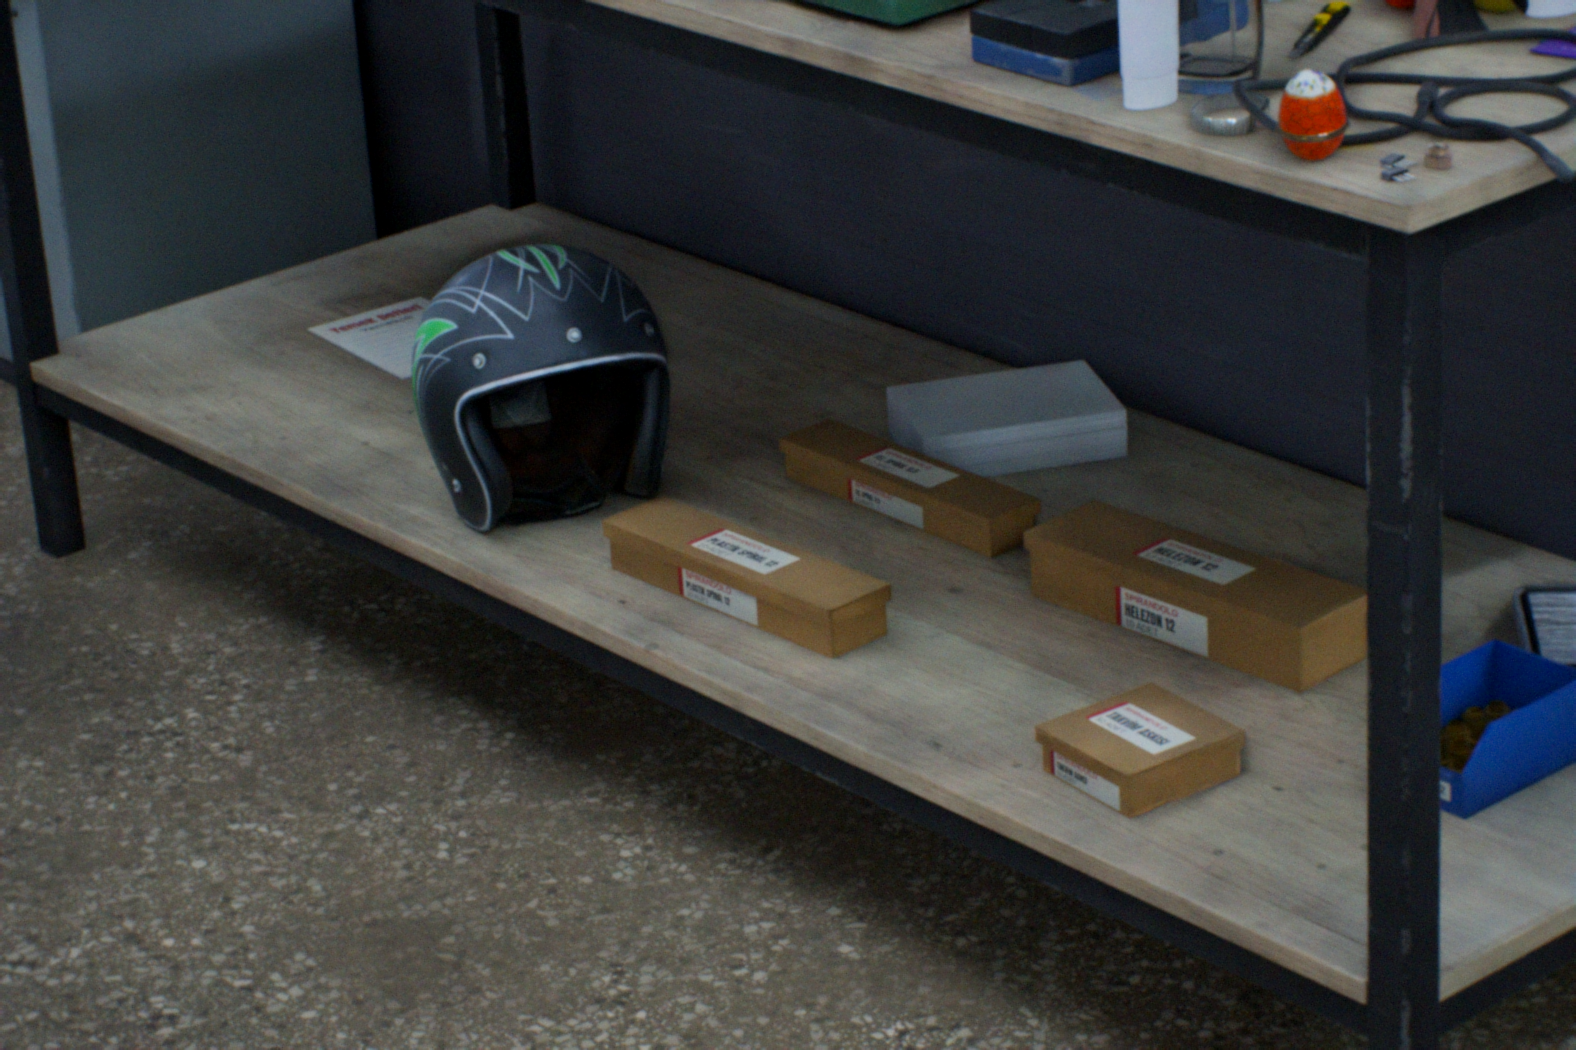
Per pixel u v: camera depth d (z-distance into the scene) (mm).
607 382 4000
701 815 3878
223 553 4536
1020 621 3674
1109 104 2983
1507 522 3846
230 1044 3530
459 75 5002
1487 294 3776
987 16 3071
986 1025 3484
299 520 4099
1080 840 3277
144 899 3787
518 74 4793
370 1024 3547
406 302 4552
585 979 3598
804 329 4405
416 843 3859
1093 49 3031
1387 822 2969
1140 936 3611
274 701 4170
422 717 4114
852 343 4357
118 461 4812
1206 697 3507
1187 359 4126
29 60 4767
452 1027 3534
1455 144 2850
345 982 3619
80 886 3819
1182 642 3593
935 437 3964
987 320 4354
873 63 3130
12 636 4360
